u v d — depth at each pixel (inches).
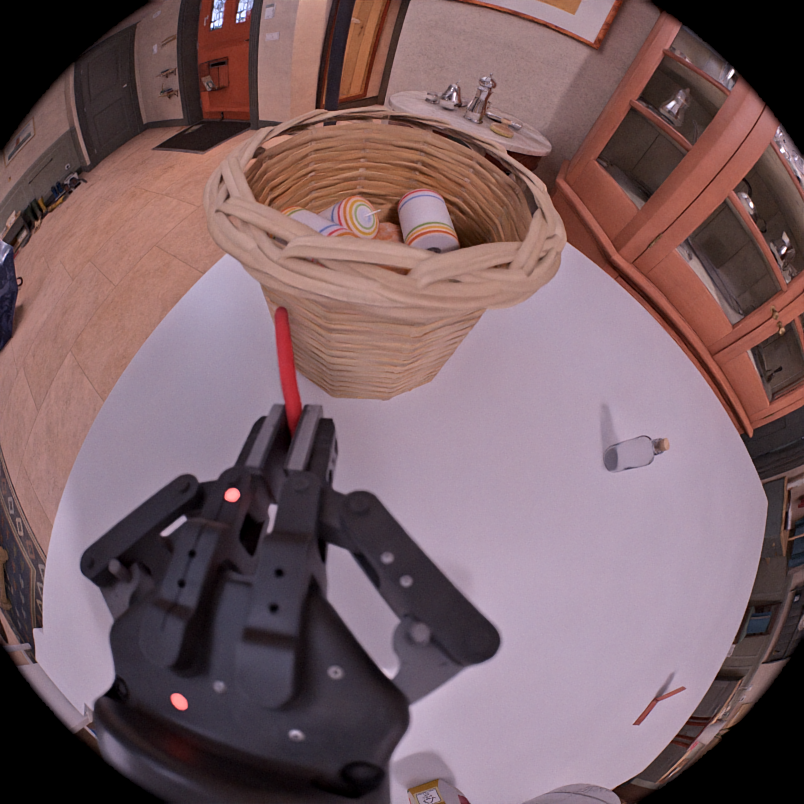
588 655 9.97
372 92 81.88
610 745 6.28
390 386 10.84
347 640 2.07
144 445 9.94
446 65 22.45
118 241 46.91
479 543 11.40
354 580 10.12
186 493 3.03
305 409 4.59
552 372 14.84
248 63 41.82
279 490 4.19
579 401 14.63
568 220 25.04
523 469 12.80
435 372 12.08
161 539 2.90
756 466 39.16
